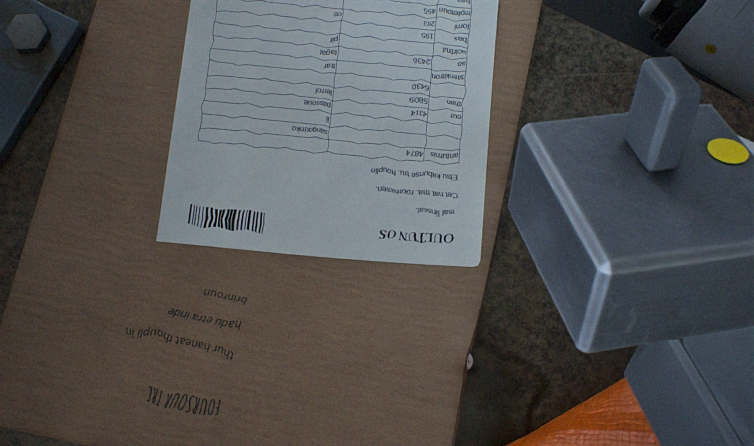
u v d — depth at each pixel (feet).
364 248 1.369
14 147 1.419
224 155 1.403
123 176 1.396
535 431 1.218
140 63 1.431
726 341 0.856
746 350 0.833
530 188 0.586
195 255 1.374
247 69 1.429
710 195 0.540
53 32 1.422
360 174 1.396
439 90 1.424
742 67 2.495
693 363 0.887
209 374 1.339
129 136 1.408
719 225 0.521
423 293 1.335
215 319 1.355
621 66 1.451
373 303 1.345
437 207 1.377
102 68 1.429
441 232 1.363
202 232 1.380
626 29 3.948
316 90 1.423
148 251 1.375
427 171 1.394
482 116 1.416
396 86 1.425
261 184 1.395
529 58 1.438
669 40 2.589
